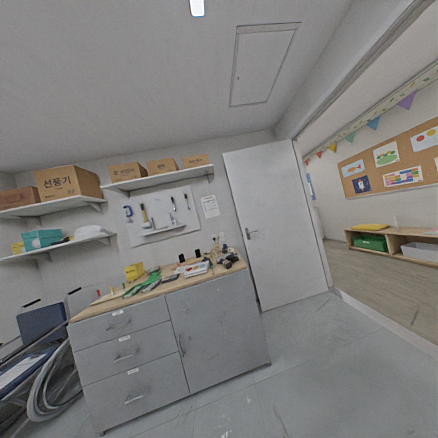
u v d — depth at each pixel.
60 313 0.946
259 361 0.765
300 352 0.822
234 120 1.192
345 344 0.804
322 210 2.639
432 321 0.808
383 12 0.539
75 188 1.013
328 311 1.053
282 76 0.893
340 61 0.723
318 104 0.896
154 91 0.784
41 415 0.716
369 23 0.584
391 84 1.244
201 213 1.351
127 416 0.673
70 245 1.157
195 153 1.356
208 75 0.772
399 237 1.518
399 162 1.435
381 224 1.677
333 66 0.761
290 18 0.619
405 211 1.490
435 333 0.747
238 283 0.760
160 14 0.514
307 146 2.252
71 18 0.474
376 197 1.720
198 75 0.758
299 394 0.647
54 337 0.938
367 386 0.617
